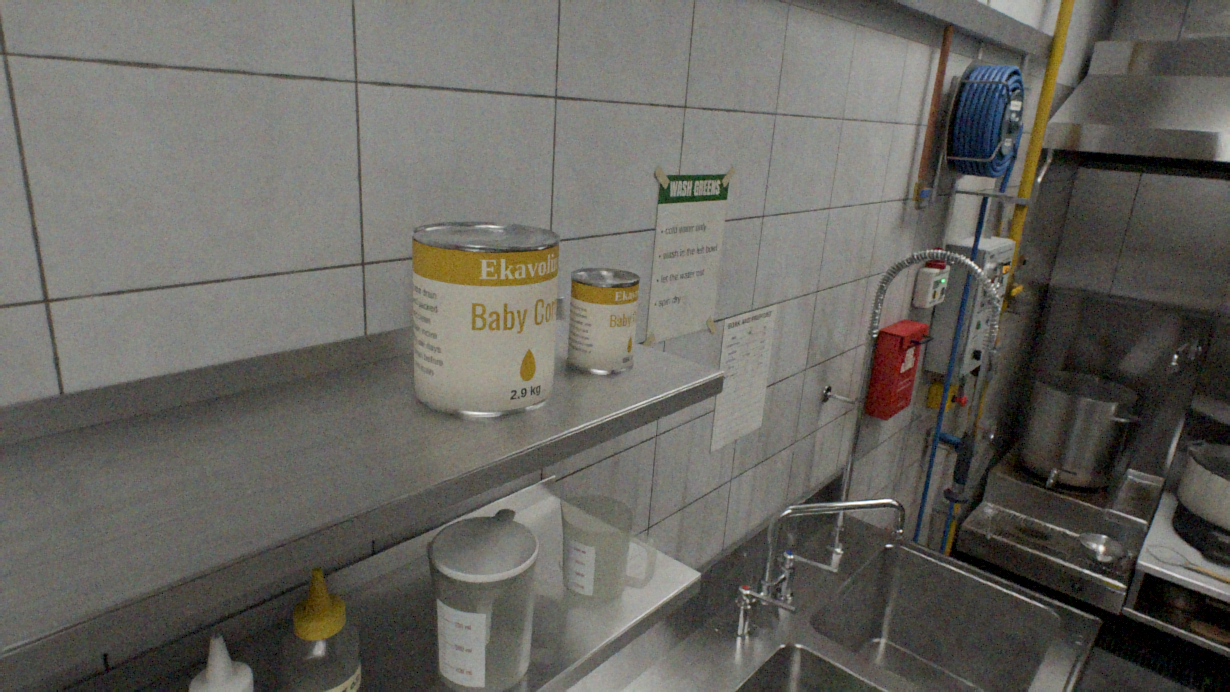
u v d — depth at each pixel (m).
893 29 1.768
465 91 0.915
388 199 0.871
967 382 3.097
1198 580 2.886
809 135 1.587
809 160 1.614
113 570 0.492
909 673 2.047
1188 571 2.942
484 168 0.964
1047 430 3.451
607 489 1.344
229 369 0.772
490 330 0.740
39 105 0.612
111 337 0.691
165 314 0.721
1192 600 3.062
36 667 0.435
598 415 0.789
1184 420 3.506
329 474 0.632
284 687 0.796
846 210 1.816
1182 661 3.145
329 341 0.858
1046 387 3.448
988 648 1.980
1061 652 1.712
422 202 0.907
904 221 2.122
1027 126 2.837
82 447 0.649
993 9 2.102
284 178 0.775
